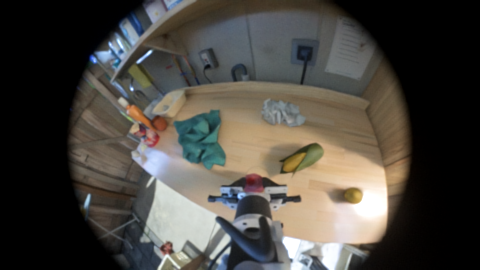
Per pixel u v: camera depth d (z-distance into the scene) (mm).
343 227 168
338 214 192
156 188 1366
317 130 333
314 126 344
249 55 441
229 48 428
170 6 154
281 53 382
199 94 628
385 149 202
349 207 189
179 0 141
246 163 335
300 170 265
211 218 1034
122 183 1108
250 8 235
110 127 950
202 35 378
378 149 226
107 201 878
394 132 163
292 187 267
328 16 162
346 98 335
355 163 240
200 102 573
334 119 337
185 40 409
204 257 777
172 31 334
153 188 1376
